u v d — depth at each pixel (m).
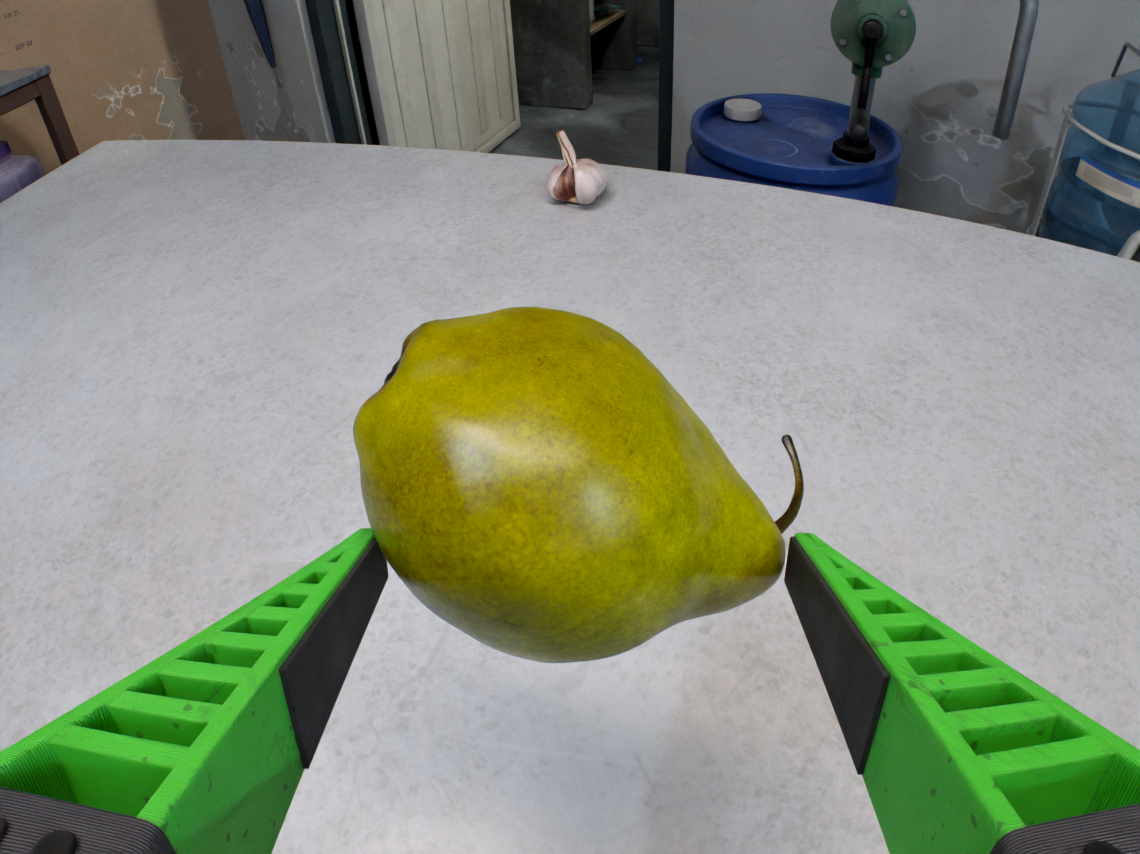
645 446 0.115
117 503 0.398
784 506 0.380
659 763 0.280
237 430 0.443
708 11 1.301
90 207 0.756
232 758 0.074
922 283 0.542
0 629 0.326
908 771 0.079
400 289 0.560
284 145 0.836
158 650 0.322
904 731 0.082
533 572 0.105
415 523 0.109
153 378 0.490
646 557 0.111
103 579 0.354
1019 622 0.314
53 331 0.551
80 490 0.406
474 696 0.306
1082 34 1.033
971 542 0.353
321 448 0.428
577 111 2.970
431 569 0.110
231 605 0.343
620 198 0.664
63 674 0.308
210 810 0.067
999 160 1.261
